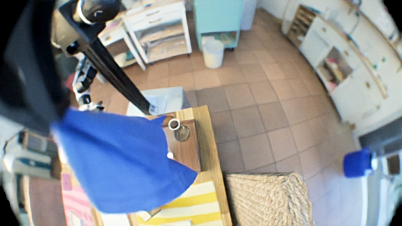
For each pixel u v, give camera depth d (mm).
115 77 402
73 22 131
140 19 927
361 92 649
